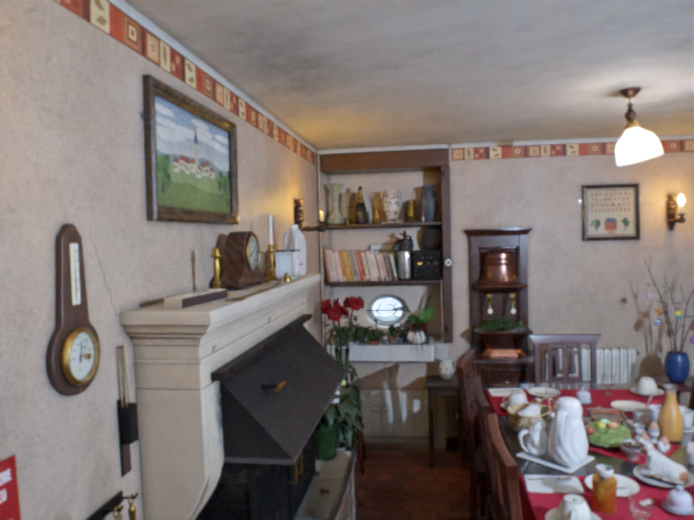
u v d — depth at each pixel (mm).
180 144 1964
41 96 1240
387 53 2153
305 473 2757
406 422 4450
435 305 4717
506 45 2083
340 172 4605
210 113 2189
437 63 2293
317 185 4494
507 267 4161
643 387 3231
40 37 1235
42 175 1243
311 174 4265
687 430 2629
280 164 3354
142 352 1622
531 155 4245
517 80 2568
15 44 1155
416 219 4711
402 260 4456
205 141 2192
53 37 1281
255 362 2066
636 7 1725
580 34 1970
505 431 2767
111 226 1526
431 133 3870
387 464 4186
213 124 2261
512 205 4282
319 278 3067
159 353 1614
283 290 2295
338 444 3184
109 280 1510
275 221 3217
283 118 3266
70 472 1311
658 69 2403
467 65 2327
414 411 4437
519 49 2131
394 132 3801
